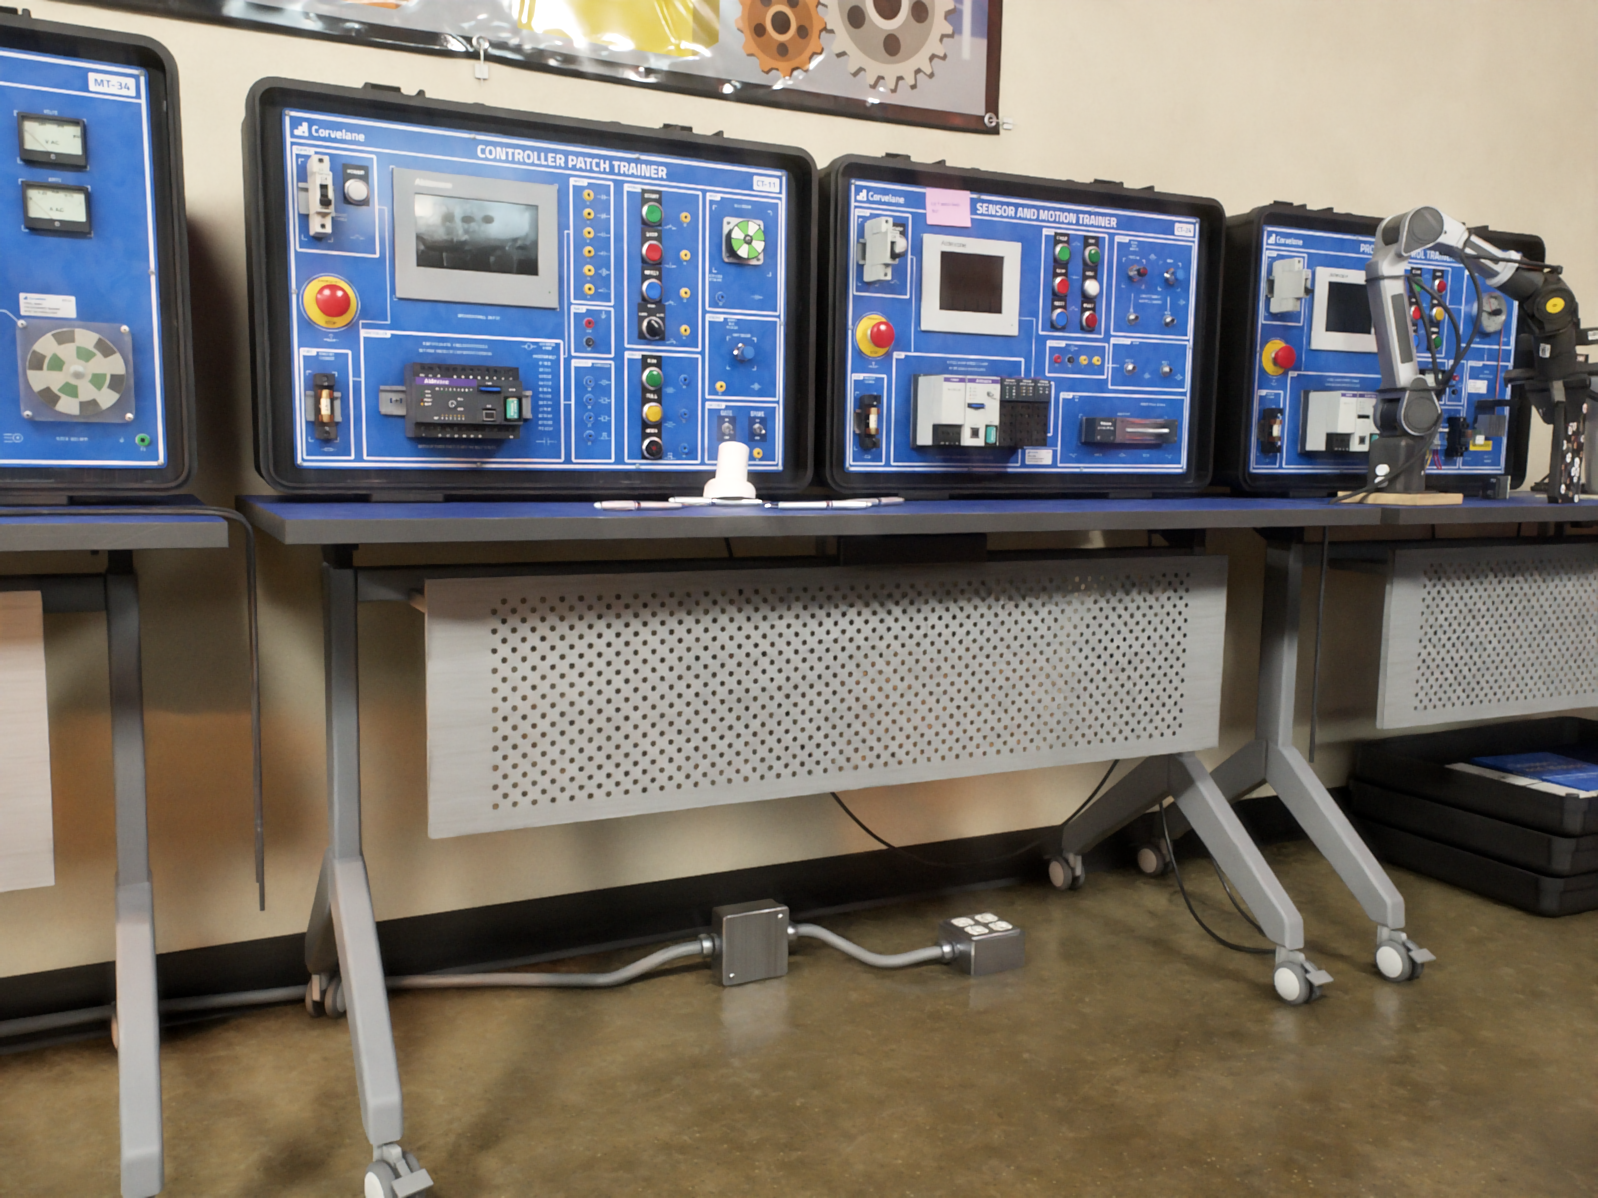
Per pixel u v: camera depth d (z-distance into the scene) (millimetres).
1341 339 2398
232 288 1857
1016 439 2016
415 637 2021
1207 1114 1710
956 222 2019
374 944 1570
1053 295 2116
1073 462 2171
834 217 1911
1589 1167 1615
